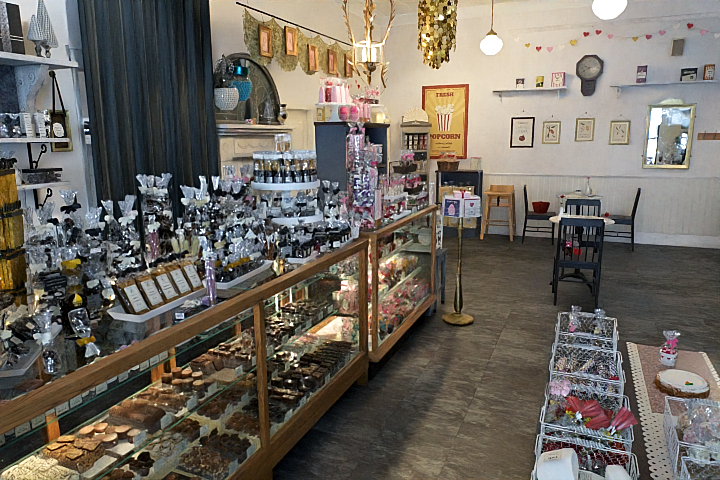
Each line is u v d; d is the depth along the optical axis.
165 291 2.017
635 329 4.397
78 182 3.782
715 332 4.313
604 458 1.881
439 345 4.103
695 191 7.431
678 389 2.339
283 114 5.858
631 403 2.302
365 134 5.949
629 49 7.437
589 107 7.783
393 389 3.398
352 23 7.835
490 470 2.568
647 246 7.620
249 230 2.622
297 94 6.514
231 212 2.601
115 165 3.921
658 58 7.315
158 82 4.255
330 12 7.165
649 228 7.759
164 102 4.347
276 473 2.561
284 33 4.609
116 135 3.880
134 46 3.951
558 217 5.500
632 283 5.747
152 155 4.219
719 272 6.163
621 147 7.709
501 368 3.688
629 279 5.906
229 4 5.190
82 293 1.907
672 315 4.725
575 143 7.953
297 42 4.887
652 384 2.468
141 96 4.103
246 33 4.162
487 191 8.232
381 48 8.913
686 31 7.126
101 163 3.736
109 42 3.747
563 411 2.089
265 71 5.752
